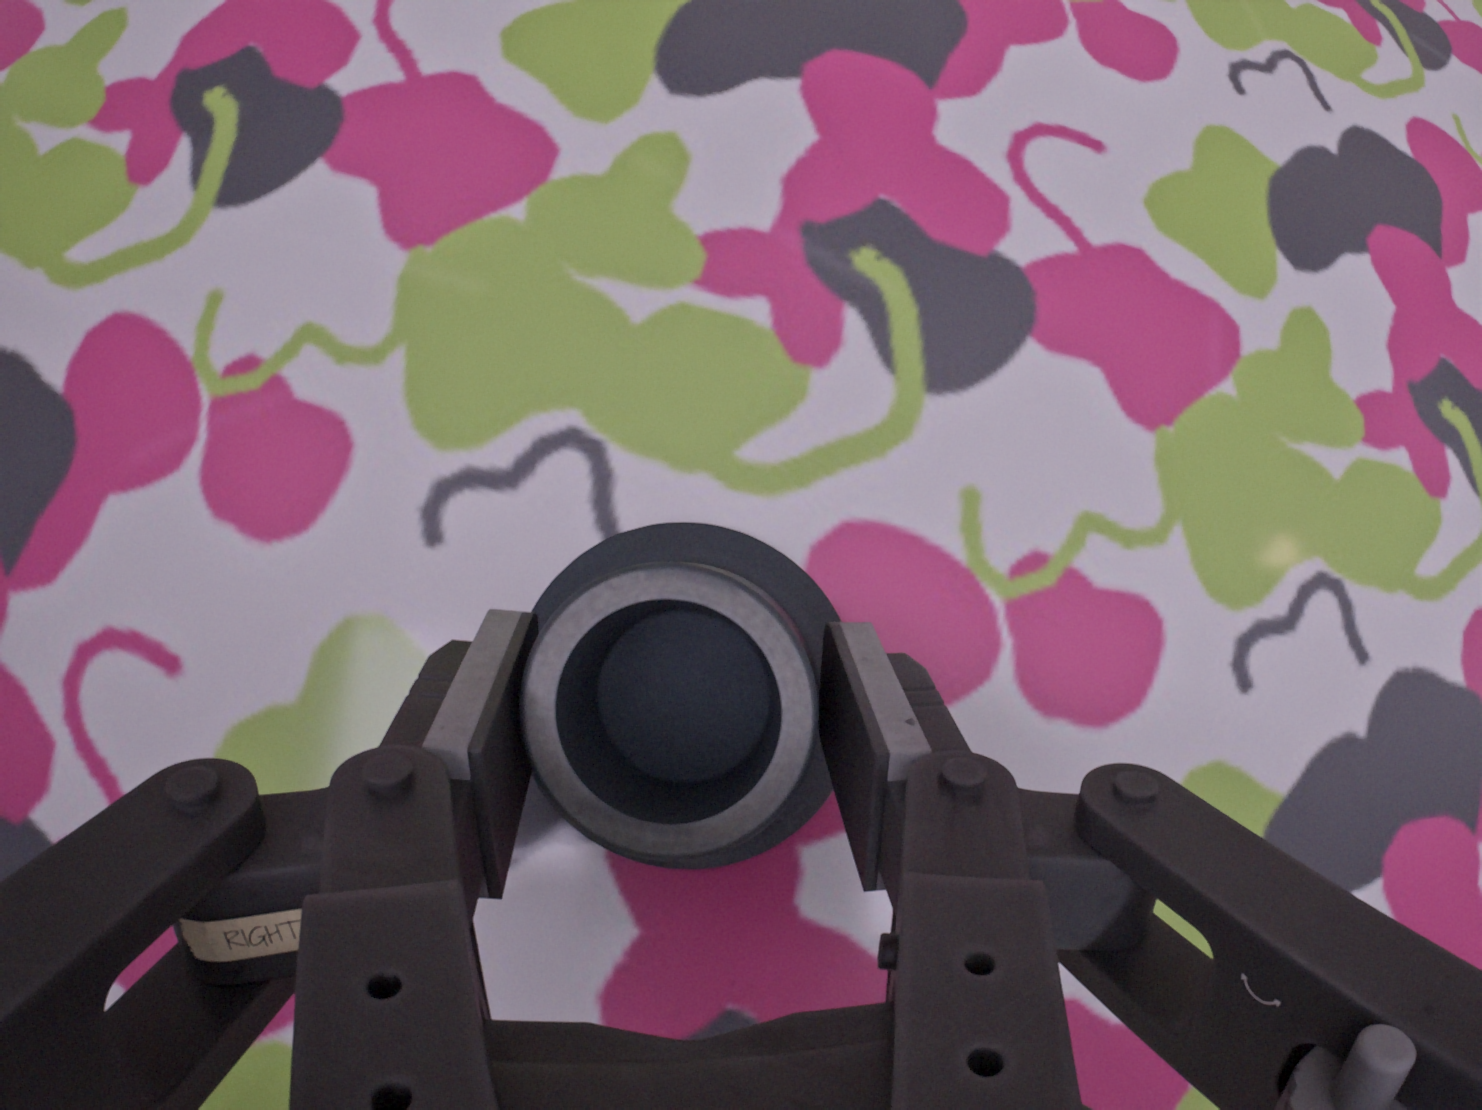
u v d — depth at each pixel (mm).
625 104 170
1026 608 151
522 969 99
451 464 130
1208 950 130
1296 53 246
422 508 125
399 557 121
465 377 137
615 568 124
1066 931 74
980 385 167
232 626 105
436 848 53
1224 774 147
